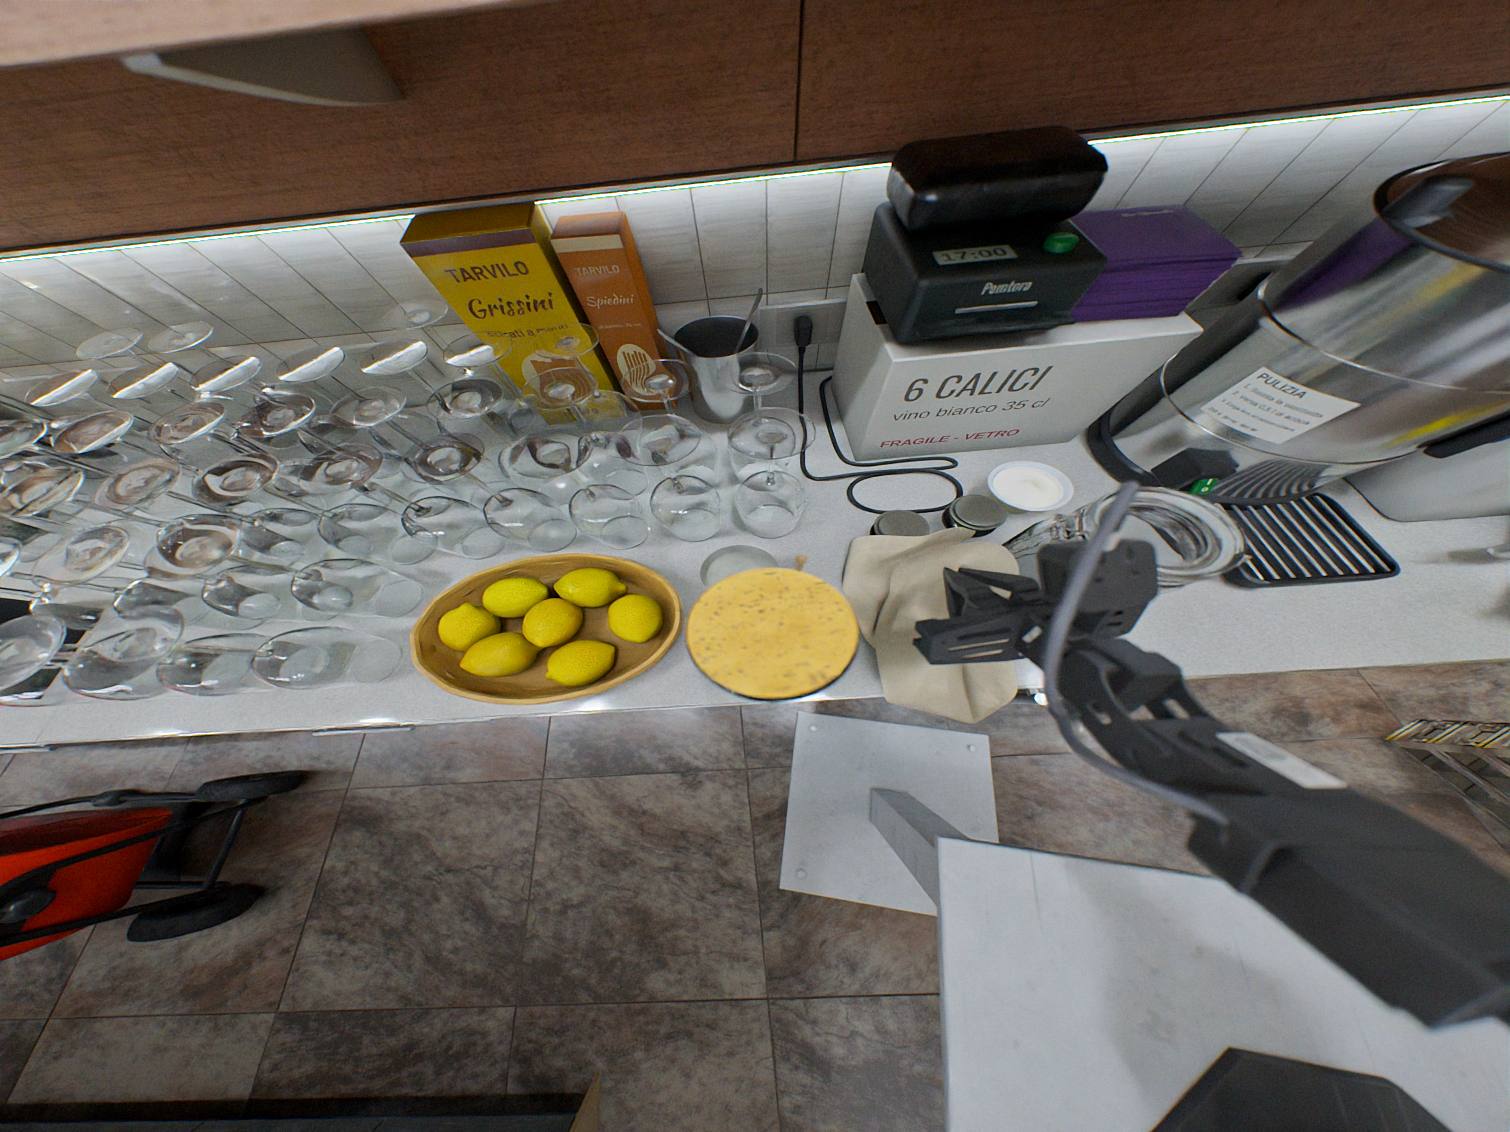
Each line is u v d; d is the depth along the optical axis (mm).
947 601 367
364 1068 995
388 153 375
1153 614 448
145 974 1110
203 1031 1047
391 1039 1016
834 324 580
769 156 392
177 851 1209
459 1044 1003
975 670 429
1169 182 439
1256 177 439
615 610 435
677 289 524
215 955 1119
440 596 465
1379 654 413
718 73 338
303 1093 982
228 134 357
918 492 545
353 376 633
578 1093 951
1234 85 362
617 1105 938
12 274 463
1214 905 311
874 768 1213
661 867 1144
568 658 411
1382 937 128
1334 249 320
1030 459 558
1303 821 154
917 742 1237
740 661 245
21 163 367
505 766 1296
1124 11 318
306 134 359
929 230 350
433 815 1245
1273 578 446
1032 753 1214
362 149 371
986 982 300
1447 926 122
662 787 1238
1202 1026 282
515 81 336
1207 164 426
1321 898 140
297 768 1337
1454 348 290
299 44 255
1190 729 211
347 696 467
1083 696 237
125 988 1099
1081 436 571
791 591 265
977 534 475
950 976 302
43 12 158
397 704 458
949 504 525
